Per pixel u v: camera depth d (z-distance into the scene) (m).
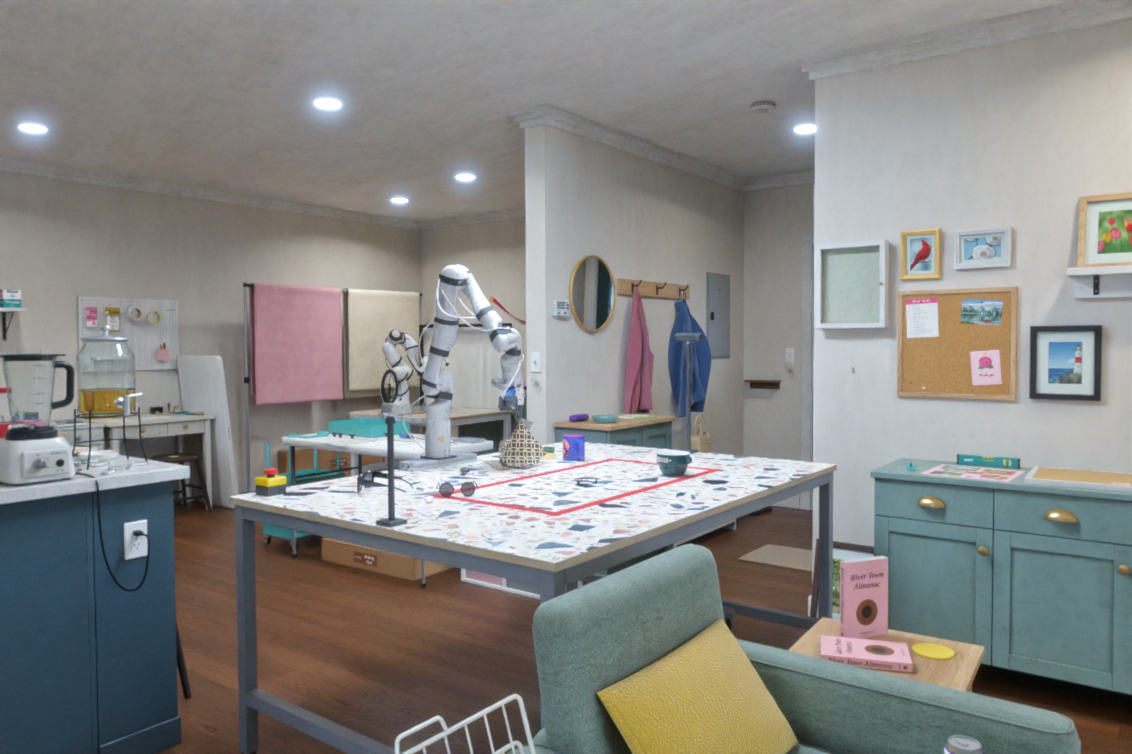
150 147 5.414
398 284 8.658
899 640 2.190
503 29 3.393
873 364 3.688
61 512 2.421
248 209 7.256
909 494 3.177
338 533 2.278
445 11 3.205
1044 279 3.280
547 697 1.474
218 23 3.315
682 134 5.138
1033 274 3.303
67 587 2.438
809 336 6.345
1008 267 3.355
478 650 3.521
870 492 3.713
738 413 6.633
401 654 3.480
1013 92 3.325
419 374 7.100
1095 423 3.193
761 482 2.802
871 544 3.717
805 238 6.340
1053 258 3.260
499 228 8.214
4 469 2.352
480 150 5.543
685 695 1.558
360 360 7.852
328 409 7.973
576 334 4.840
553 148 4.634
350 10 3.191
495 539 2.014
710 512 2.374
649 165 5.466
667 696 1.535
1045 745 1.538
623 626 1.586
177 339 6.739
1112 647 2.805
